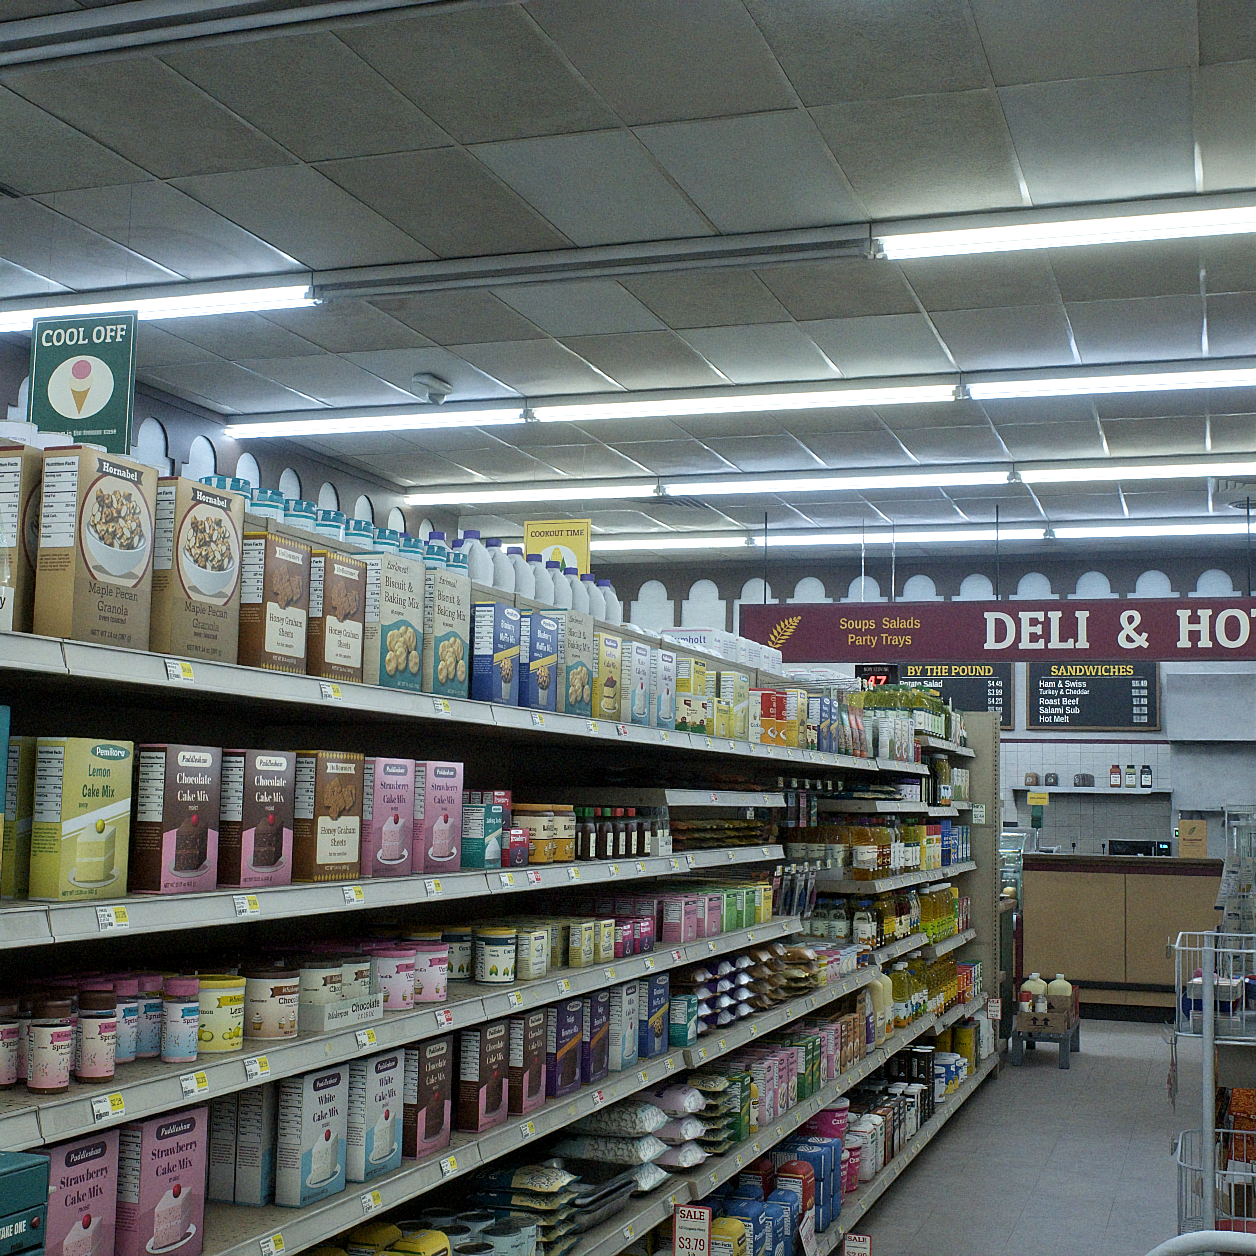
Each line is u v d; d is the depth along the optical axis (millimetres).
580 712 3597
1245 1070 4051
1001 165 6037
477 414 9911
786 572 16013
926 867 7809
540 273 7110
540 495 12331
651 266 6953
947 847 8380
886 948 7153
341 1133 2602
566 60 5242
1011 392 8879
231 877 2342
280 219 6782
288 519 3613
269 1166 2514
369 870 2706
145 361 9105
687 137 5852
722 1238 4326
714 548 15448
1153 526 13281
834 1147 5402
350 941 2989
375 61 5292
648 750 4668
